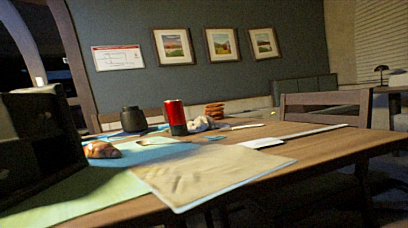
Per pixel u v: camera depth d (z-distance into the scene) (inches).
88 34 81.70
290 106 105.46
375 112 110.98
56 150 18.23
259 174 13.02
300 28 117.14
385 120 107.82
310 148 17.08
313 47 121.70
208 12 97.76
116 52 85.77
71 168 17.06
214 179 12.94
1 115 13.77
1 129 13.98
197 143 23.37
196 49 97.62
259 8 106.87
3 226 10.62
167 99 95.26
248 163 14.99
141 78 90.46
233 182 12.22
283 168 13.64
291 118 42.28
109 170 17.05
